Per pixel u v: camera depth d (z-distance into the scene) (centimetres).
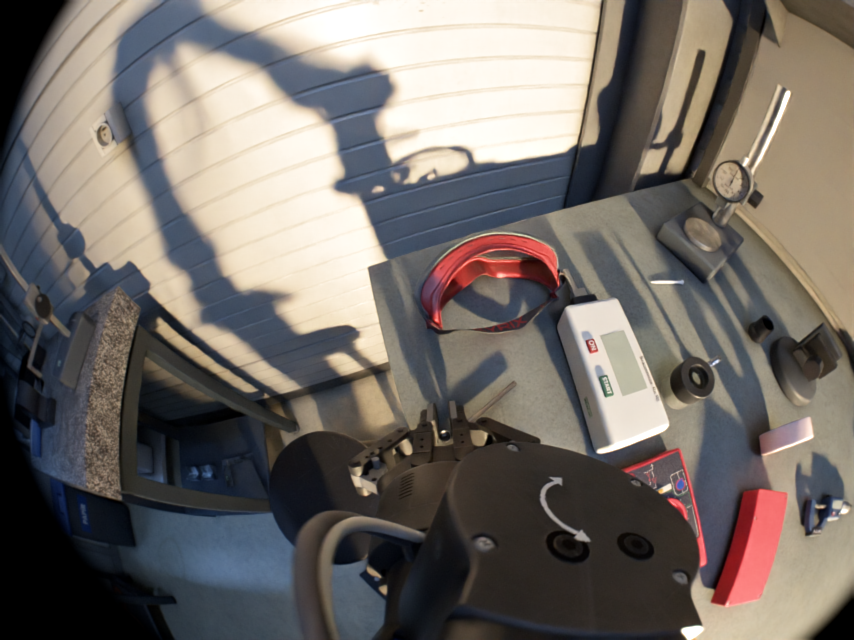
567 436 24.0
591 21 43.2
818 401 20.7
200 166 34.0
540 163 67.5
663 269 37.1
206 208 39.5
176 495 24.3
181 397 70.2
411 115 47.3
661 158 50.6
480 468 5.4
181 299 47.9
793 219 33.4
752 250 40.3
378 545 7.4
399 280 35.8
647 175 52.9
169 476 62.3
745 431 21.5
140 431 62.7
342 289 71.1
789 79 24.0
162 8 12.2
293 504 37.8
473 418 24.5
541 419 25.2
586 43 47.0
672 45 38.8
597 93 55.1
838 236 24.5
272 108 35.1
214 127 31.5
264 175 42.2
